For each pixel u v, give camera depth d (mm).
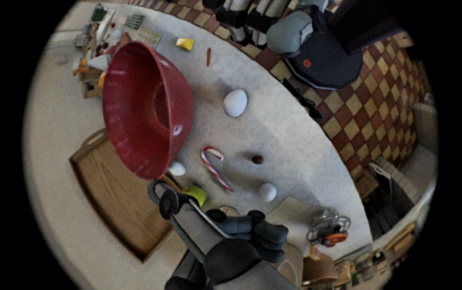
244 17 55
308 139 240
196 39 229
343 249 317
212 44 226
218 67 244
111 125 244
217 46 225
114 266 141
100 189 263
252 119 265
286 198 306
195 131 320
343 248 315
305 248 373
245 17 56
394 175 410
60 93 209
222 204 391
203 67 253
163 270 241
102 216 221
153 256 260
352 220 258
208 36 220
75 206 158
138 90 277
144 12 216
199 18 796
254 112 258
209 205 415
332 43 431
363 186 696
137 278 162
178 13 803
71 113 270
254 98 247
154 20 227
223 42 219
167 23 225
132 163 259
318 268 282
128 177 352
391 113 503
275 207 331
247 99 252
